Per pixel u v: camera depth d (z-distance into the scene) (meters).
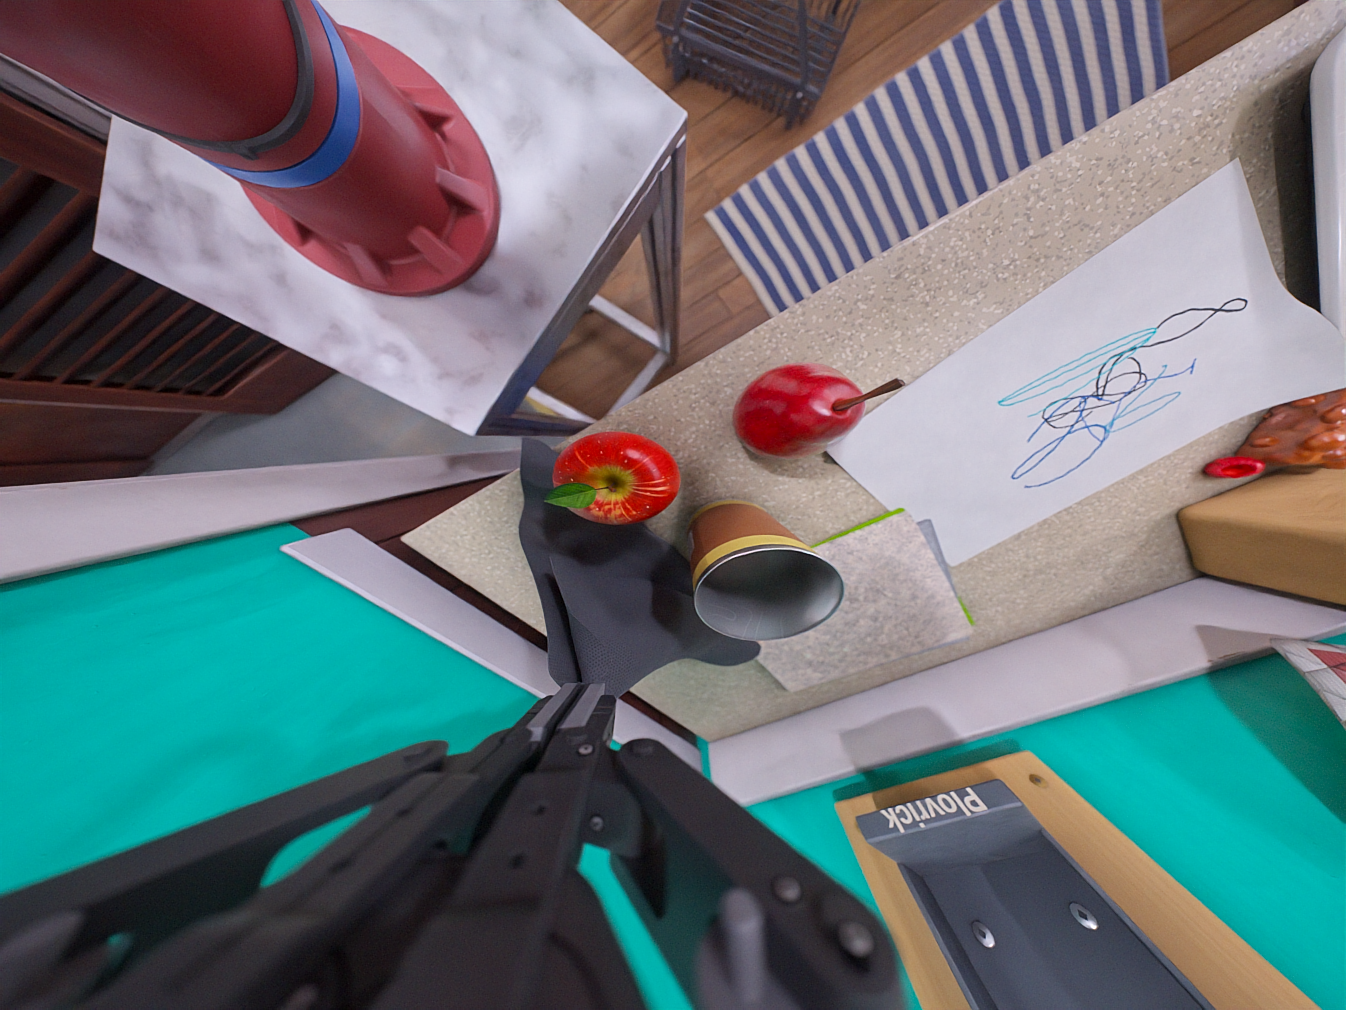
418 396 0.311
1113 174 0.161
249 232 0.254
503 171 0.243
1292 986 0.133
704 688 0.326
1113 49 0.714
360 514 0.256
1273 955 0.146
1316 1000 0.135
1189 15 0.698
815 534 0.249
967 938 0.176
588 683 0.113
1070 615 0.295
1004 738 0.256
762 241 0.846
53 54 0.118
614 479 0.164
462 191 0.233
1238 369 0.203
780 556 0.213
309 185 0.188
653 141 0.238
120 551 0.143
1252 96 0.150
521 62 0.219
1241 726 0.206
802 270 0.876
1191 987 0.125
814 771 0.290
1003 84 0.733
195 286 0.268
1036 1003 0.152
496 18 0.211
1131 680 0.241
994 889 0.185
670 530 0.244
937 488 0.234
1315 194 0.157
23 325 0.511
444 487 0.351
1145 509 0.247
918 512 0.243
